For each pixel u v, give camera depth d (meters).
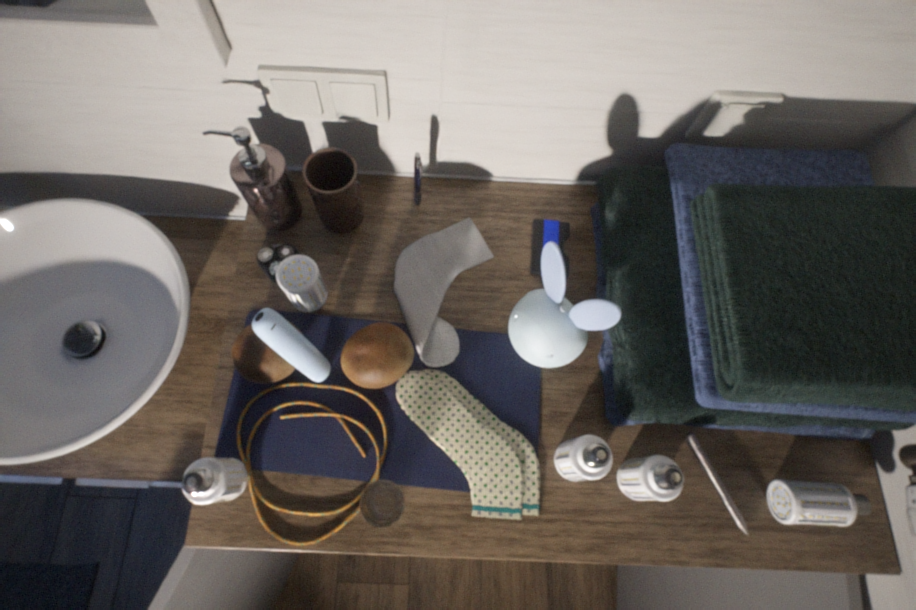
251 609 1.141
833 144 0.712
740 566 0.634
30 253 0.851
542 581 1.435
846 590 0.681
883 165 0.691
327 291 0.743
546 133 0.713
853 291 0.551
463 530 0.640
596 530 0.644
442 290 0.744
